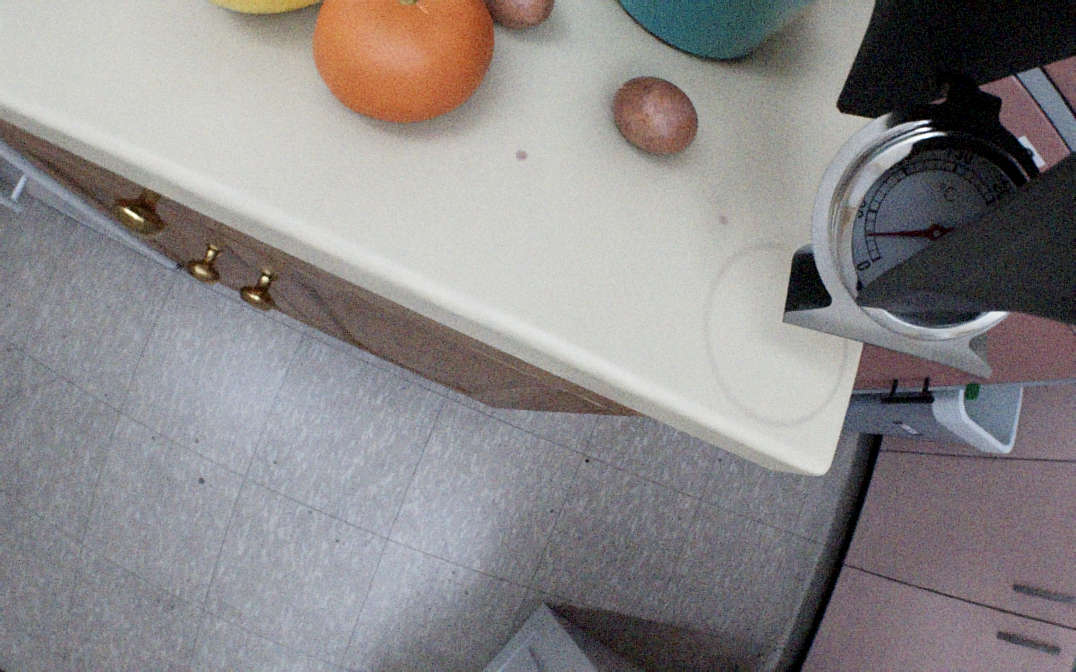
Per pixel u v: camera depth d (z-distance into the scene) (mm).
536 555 1064
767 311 183
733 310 178
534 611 1053
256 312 926
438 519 1010
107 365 816
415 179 149
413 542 991
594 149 167
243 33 133
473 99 155
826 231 113
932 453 1085
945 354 117
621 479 1132
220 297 904
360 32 112
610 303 165
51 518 743
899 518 1094
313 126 140
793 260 138
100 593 766
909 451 1151
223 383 897
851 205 101
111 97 118
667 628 1143
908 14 82
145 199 222
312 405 951
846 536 1321
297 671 891
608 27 173
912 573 989
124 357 830
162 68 124
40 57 106
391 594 968
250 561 886
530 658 914
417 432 1010
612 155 169
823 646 1113
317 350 961
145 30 121
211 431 883
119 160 124
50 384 766
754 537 1228
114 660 756
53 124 112
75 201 479
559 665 831
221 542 871
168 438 853
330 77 121
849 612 1097
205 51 128
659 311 170
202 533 860
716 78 185
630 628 1115
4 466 708
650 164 173
